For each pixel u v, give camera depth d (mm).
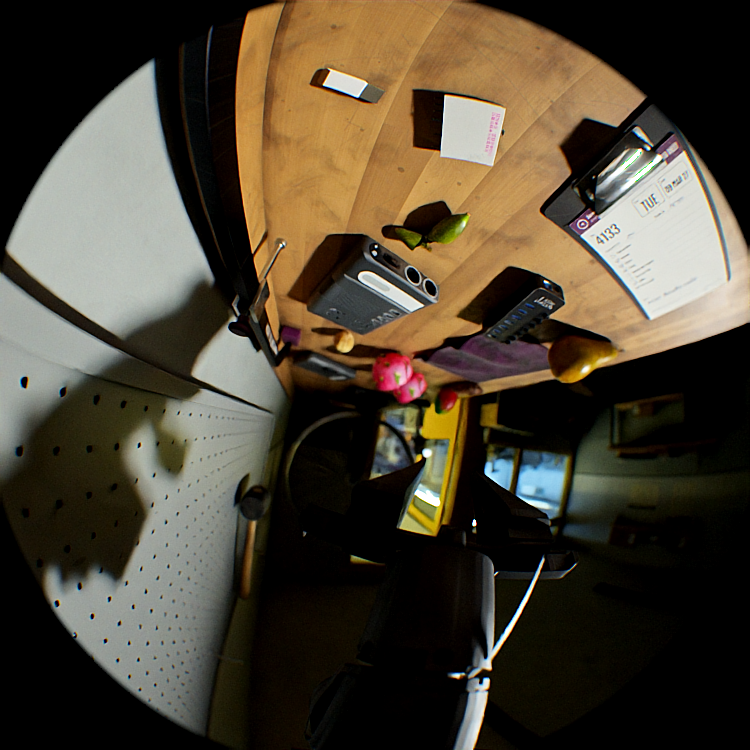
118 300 71
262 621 918
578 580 1436
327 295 283
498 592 1609
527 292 209
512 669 525
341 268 236
